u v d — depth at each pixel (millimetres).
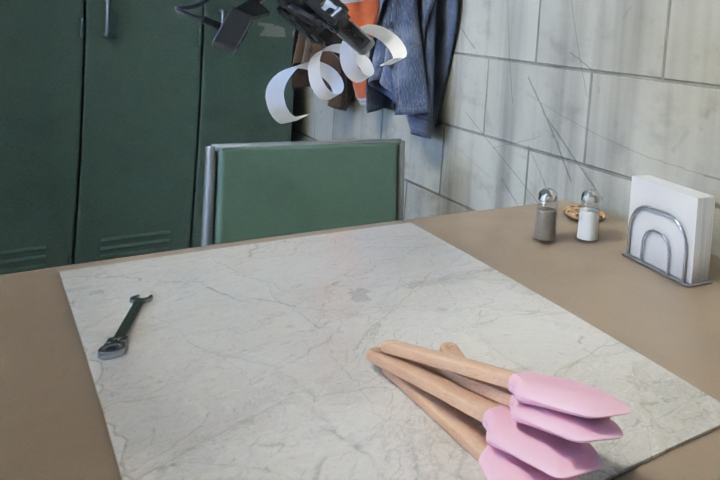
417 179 2047
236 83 2520
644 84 1324
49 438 569
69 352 699
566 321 818
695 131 1225
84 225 2306
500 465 496
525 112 1629
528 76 1621
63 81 2229
